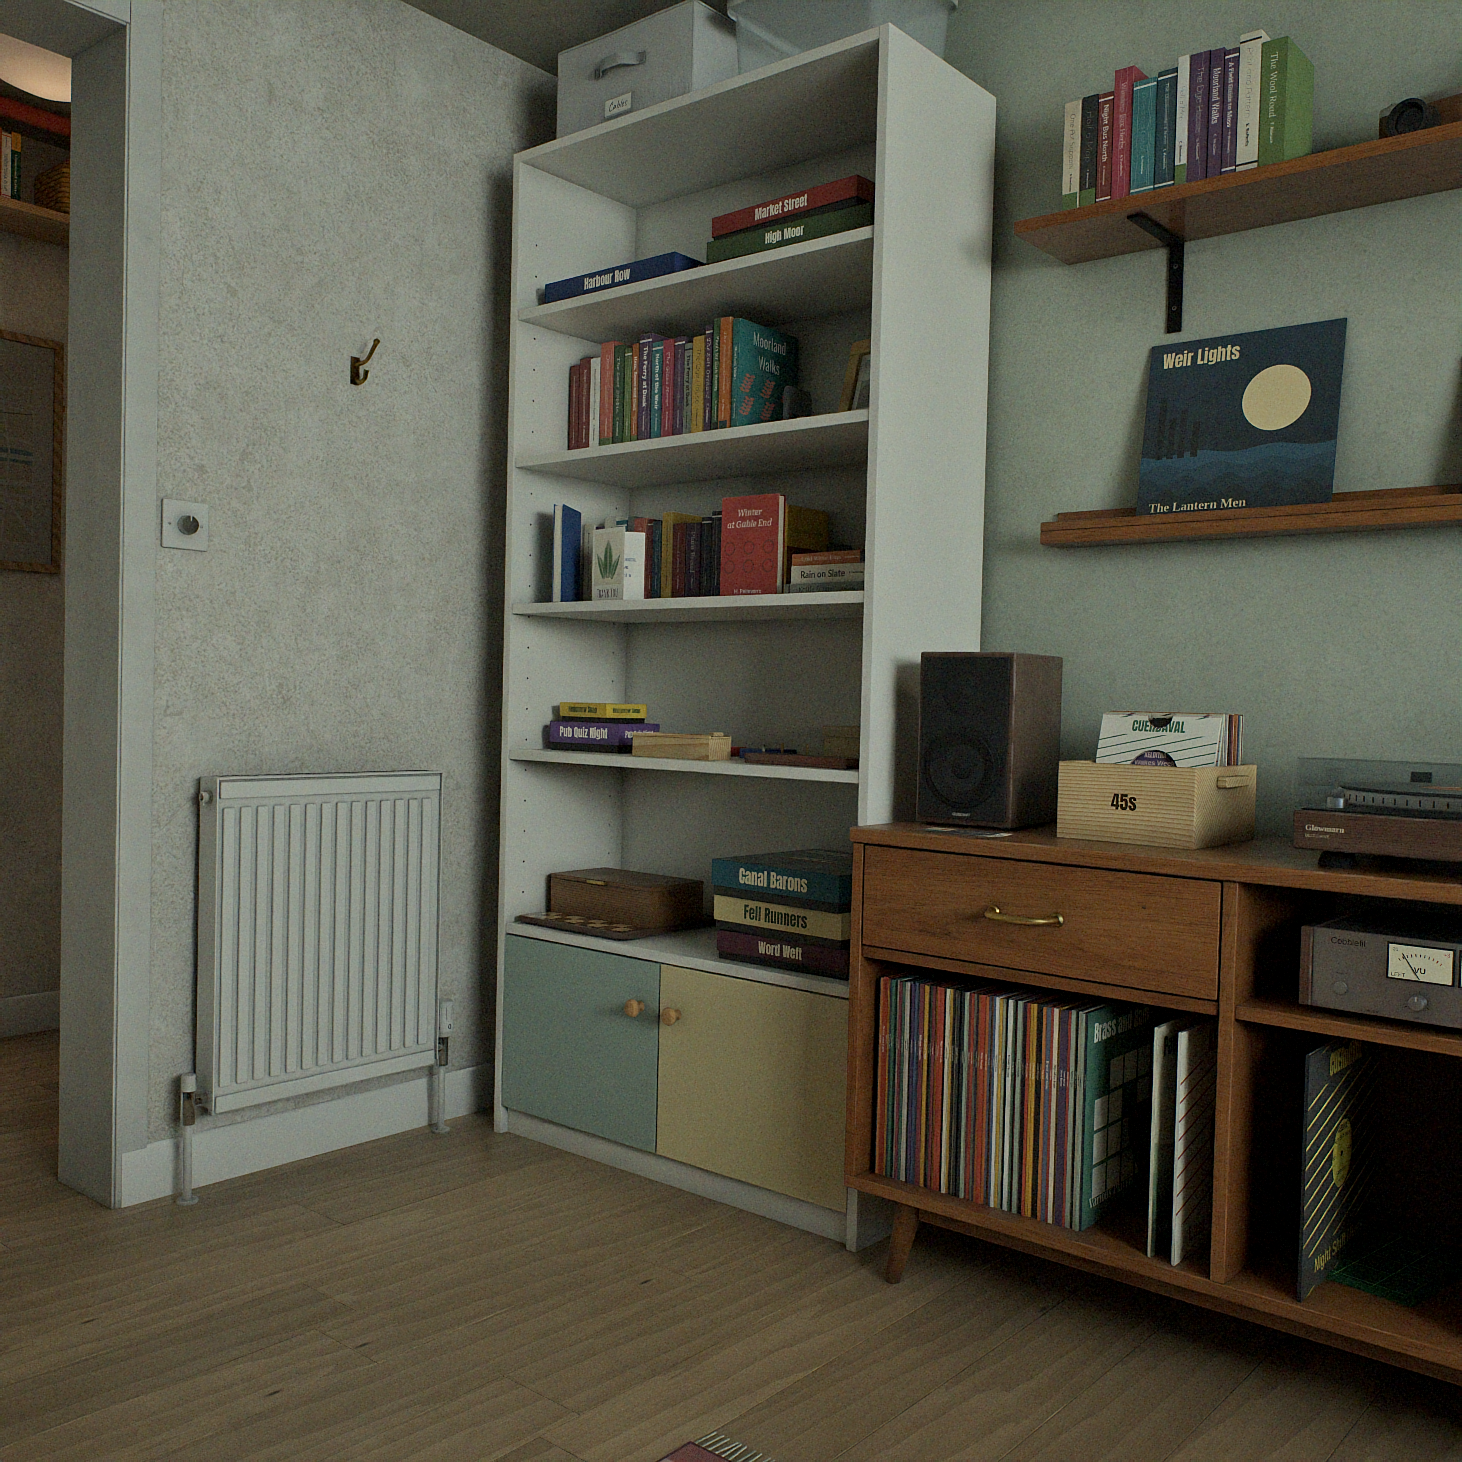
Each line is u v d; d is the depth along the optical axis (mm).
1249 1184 1855
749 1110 2443
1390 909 1925
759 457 2651
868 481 2272
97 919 2430
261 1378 1829
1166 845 1960
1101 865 1895
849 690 2713
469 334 2936
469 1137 2842
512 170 3009
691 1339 1971
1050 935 1951
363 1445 1673
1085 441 2429
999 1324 2044
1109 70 2397
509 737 2853
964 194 2438
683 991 2542
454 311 2903
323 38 2642
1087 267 2425
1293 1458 1696
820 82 2422
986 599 2557
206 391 2486
